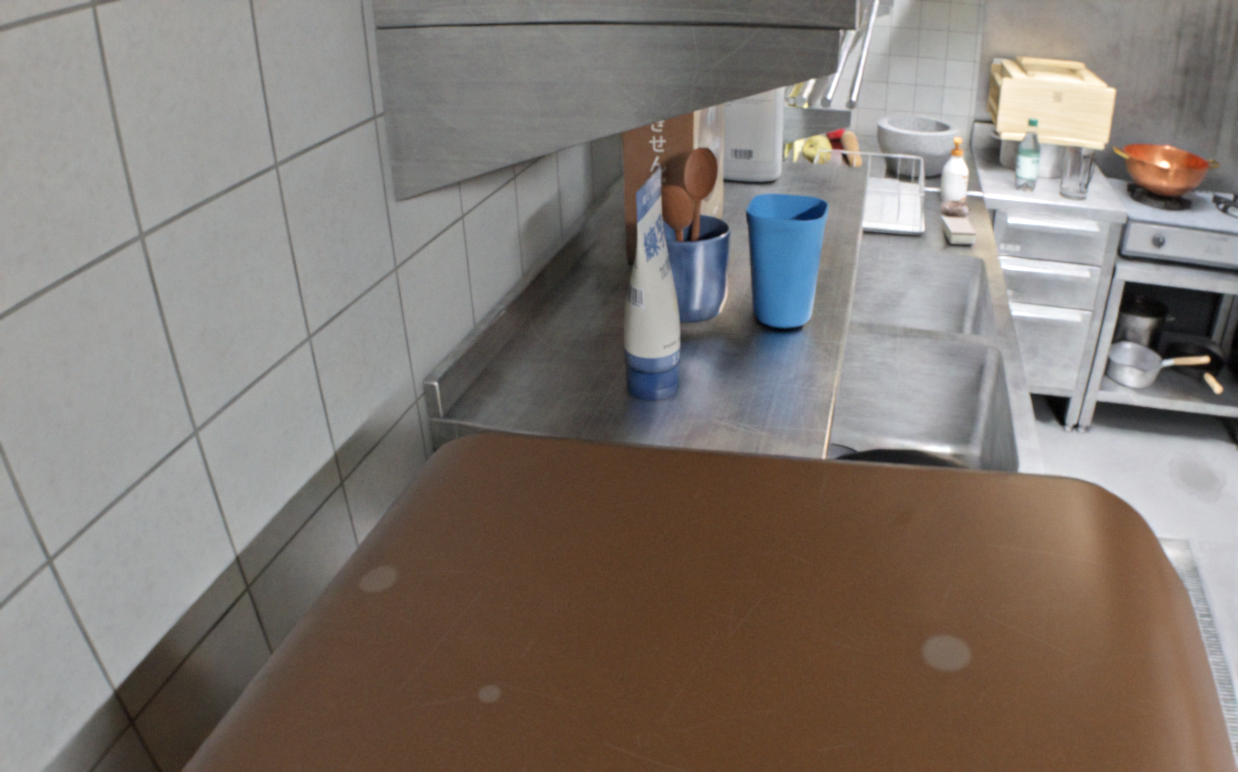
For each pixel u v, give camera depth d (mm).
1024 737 219
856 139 2937
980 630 256
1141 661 238
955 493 318
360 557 325
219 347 410
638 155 804
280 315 455
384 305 558
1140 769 203
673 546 309
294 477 483
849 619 268
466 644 275
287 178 445
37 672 310
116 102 326
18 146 282
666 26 454
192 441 398
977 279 2120
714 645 265
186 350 388
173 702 393
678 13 449
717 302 726
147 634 375
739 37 446
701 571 296
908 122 2772
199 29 364
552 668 263
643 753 232
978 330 2065
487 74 496
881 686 243
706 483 341
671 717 242
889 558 291
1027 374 2750
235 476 432
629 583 294
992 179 2660
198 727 412
